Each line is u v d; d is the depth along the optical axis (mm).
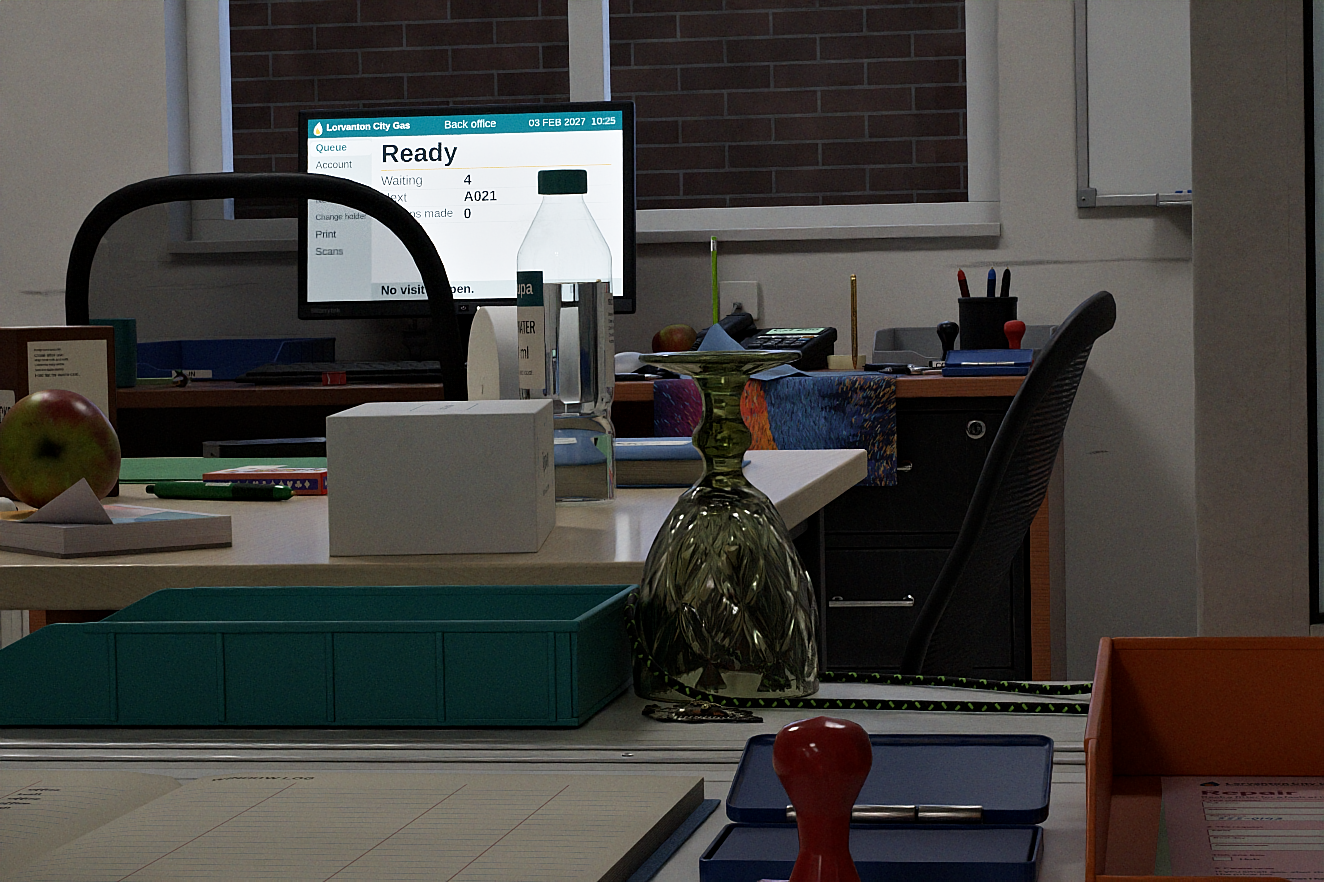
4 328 2299
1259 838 1088
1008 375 4096
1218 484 1288
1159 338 4751
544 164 4669
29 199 5011
